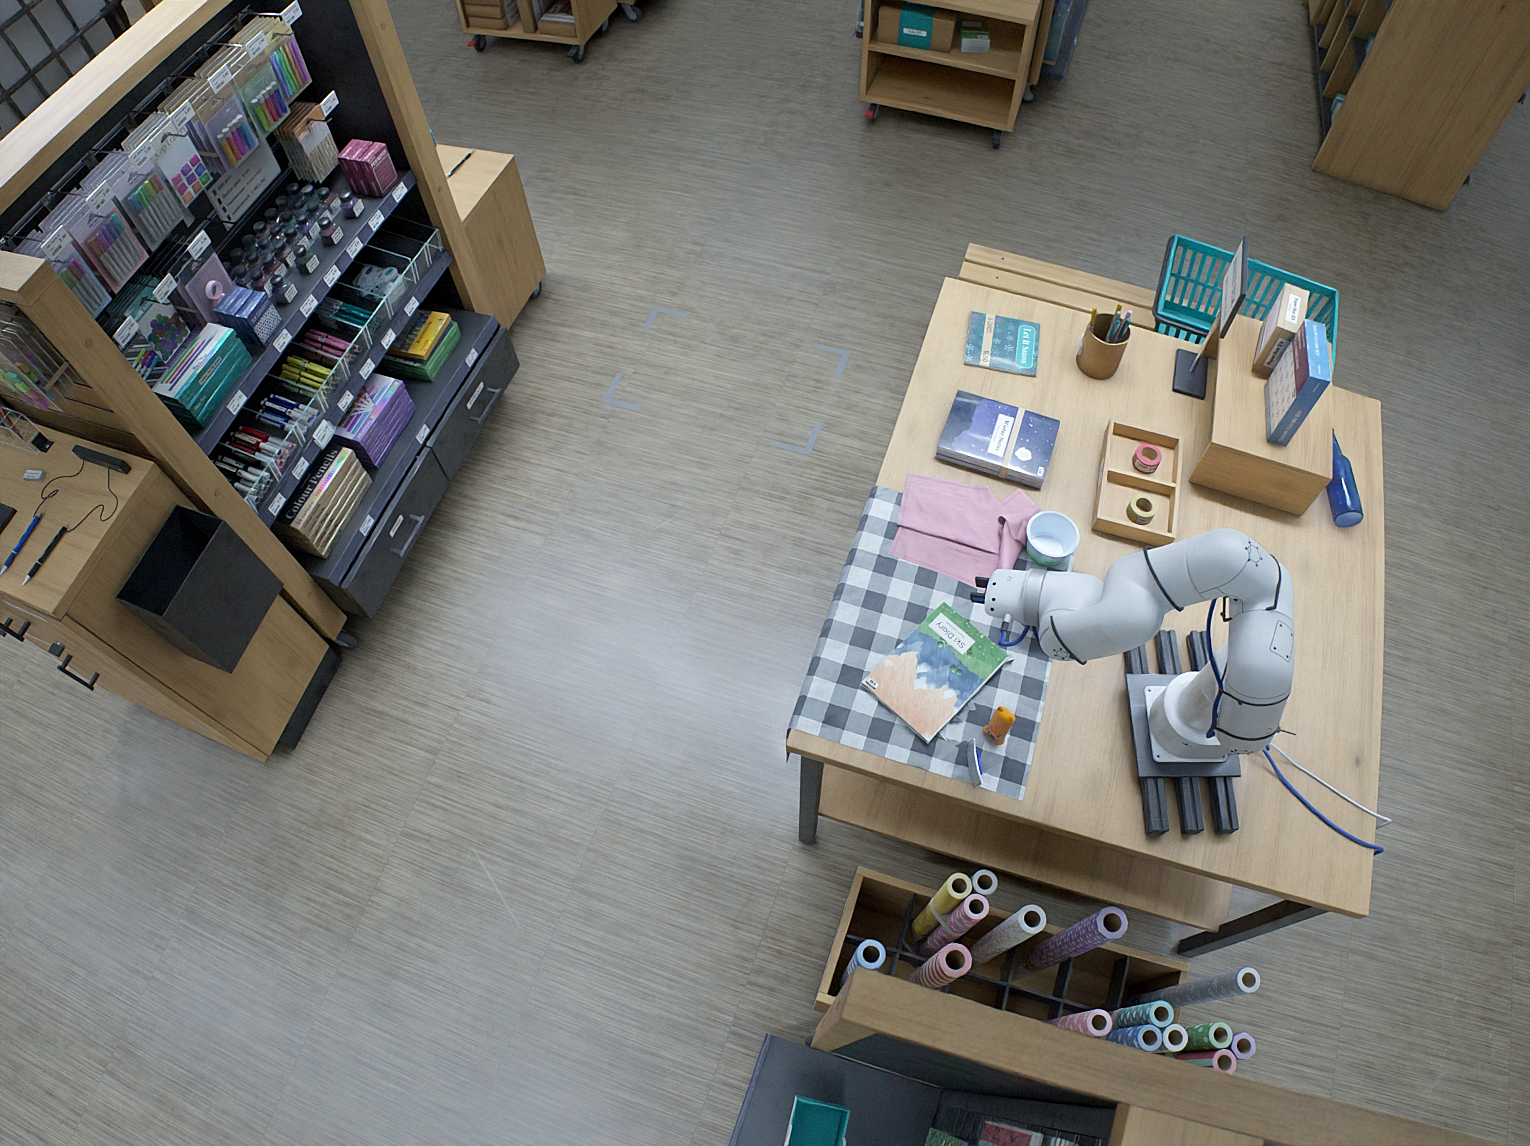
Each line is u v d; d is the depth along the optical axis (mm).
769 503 2636
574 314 2996
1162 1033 1237
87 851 2177
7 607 1626
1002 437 1764
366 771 2283
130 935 2079
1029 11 2899
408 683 2396
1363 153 3212
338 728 2338
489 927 2103
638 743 2313
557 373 2878
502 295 2740
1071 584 1220
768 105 3526
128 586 1619
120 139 1579
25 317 1371
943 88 3381
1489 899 2056
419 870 2166
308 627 2241
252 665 2062
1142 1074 707
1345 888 1384
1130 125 3472
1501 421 2765
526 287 2864
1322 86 3484
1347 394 1861
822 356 2888
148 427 1558
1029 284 2417
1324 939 2037
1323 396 1693
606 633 2455
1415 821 2160
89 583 1538
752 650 2426
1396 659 2373
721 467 2696
